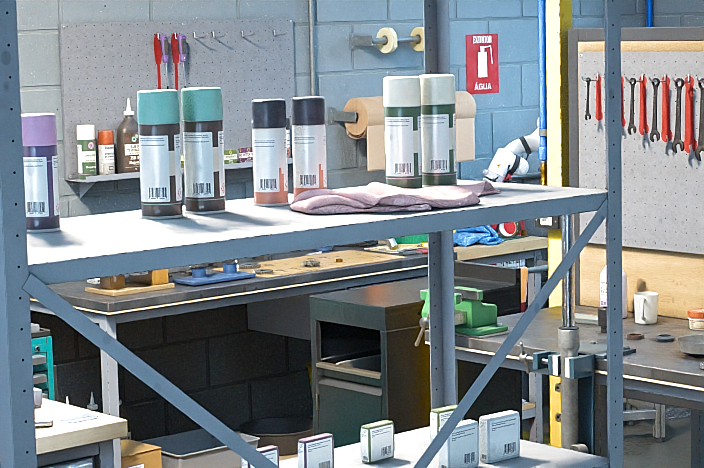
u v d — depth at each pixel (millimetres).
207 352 7100
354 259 6807
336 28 7417
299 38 7290
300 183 3027
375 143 7362
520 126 8186
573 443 4788
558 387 4821
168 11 6855
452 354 3437
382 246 7133
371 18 7541
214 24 6977
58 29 6537
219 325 7125
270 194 2967
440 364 3455
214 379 7128
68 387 6679
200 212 2876
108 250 2452
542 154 5717
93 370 6747
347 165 7511
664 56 5286
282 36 7205
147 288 6133
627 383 4762
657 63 5307
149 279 6177
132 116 6663
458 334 5157
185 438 6747
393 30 7466
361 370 5717
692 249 5277
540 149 5718
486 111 8039
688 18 8545
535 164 8271
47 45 6514
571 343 4749
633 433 7813
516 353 4995
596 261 5583
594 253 5586
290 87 7251
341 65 7449
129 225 2744
